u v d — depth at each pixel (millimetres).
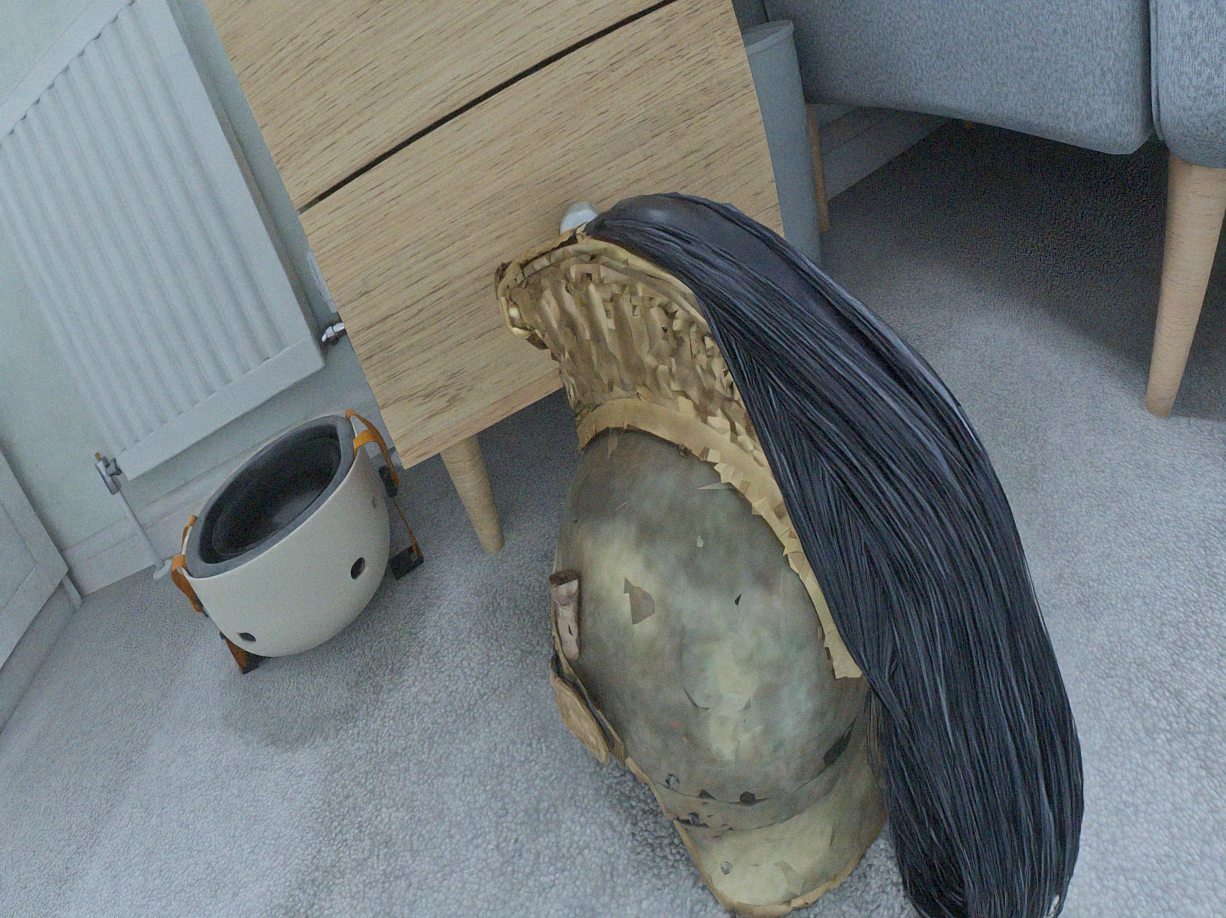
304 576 436
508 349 378
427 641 457
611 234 199
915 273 357
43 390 876
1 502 856
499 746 333
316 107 340
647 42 294
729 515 169
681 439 194
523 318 300
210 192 658
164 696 592
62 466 925
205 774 454
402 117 336
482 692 380
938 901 66
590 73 308
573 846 248
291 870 330
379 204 357
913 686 91
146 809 445
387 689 435
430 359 388
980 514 68
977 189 328
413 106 332
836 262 476
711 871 177
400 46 320
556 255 240
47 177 676
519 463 592
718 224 151
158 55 608
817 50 380
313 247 372
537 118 324
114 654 742
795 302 122
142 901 352
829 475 123
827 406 113
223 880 345
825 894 130
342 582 451
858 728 141
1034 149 243
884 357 103
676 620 177
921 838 85
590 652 228
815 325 116
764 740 148
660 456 203
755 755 151
